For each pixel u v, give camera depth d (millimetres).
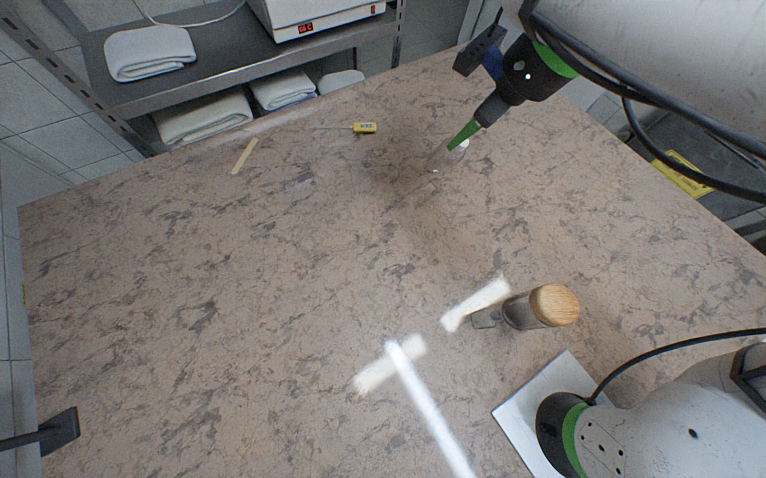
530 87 380
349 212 740
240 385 558
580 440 441
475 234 727
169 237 688
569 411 495
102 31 837
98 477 489
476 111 439
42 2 752
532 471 510
